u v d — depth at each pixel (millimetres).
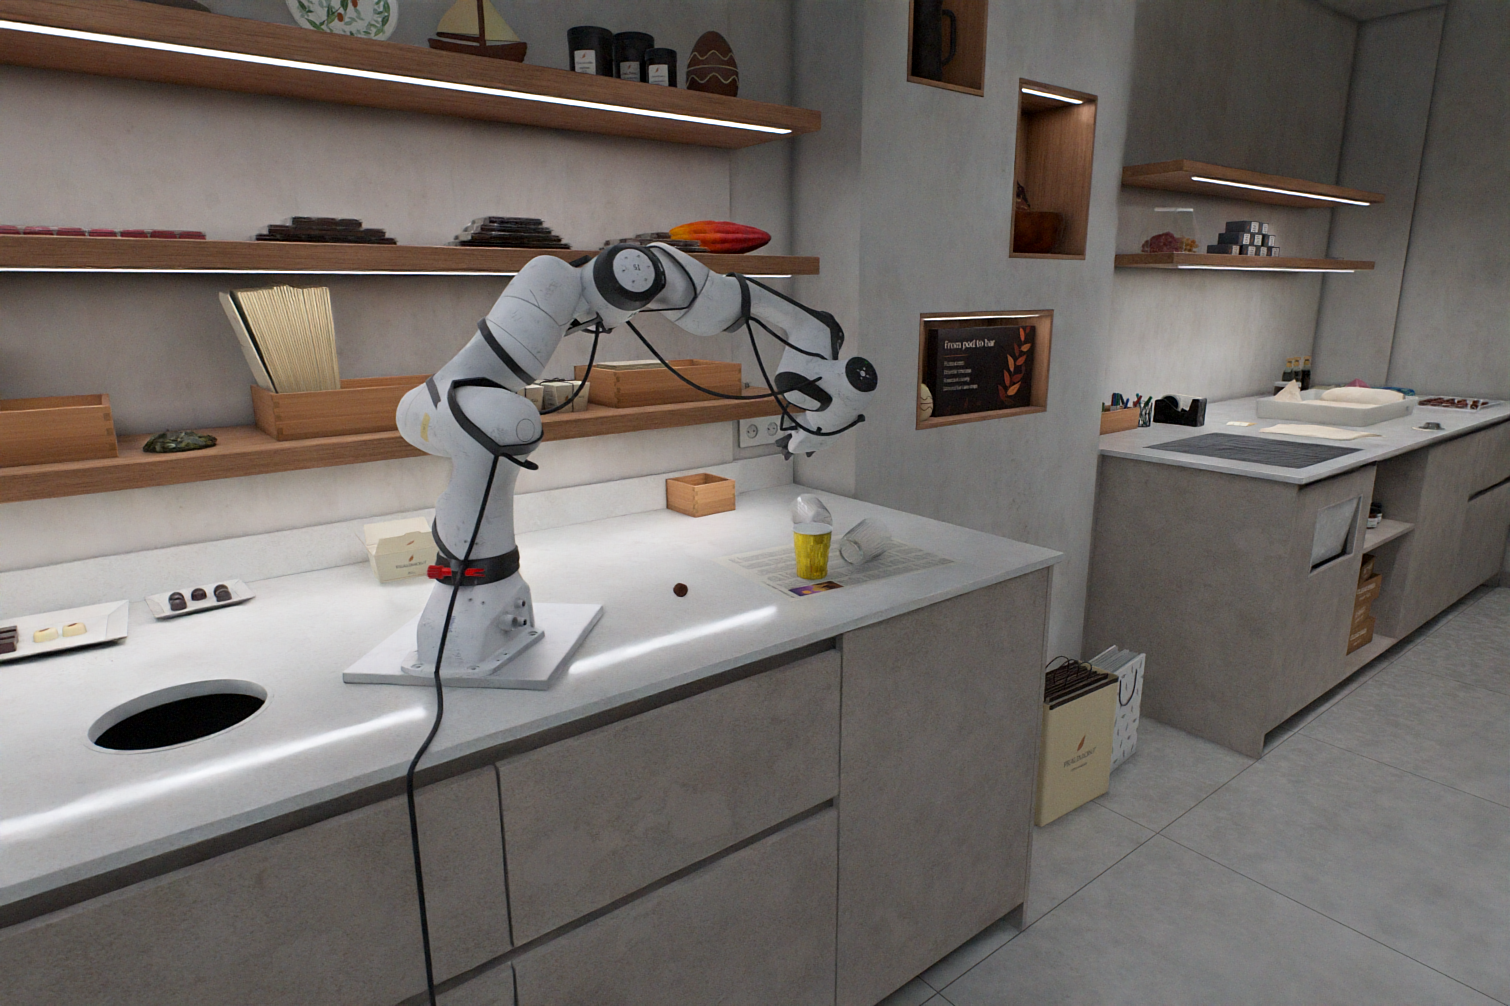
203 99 1476
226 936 932
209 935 922
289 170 1571
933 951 1780
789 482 2454
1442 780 2591
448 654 1197
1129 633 3006
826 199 2195
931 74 2217
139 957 885
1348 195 3891
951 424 2457
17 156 1347
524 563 1743
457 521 1233
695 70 1839
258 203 1551
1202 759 2717
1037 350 2709
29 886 805
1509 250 4095
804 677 1405
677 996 1358
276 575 1666
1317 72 4231
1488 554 4059
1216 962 1895
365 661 1238
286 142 1561
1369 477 2875
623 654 1297
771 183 2249
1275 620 2615
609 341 2024
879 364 2242
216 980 934
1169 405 3491
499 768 1099
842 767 1502
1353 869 2196
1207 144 3725
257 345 1415
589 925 1243
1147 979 1849
